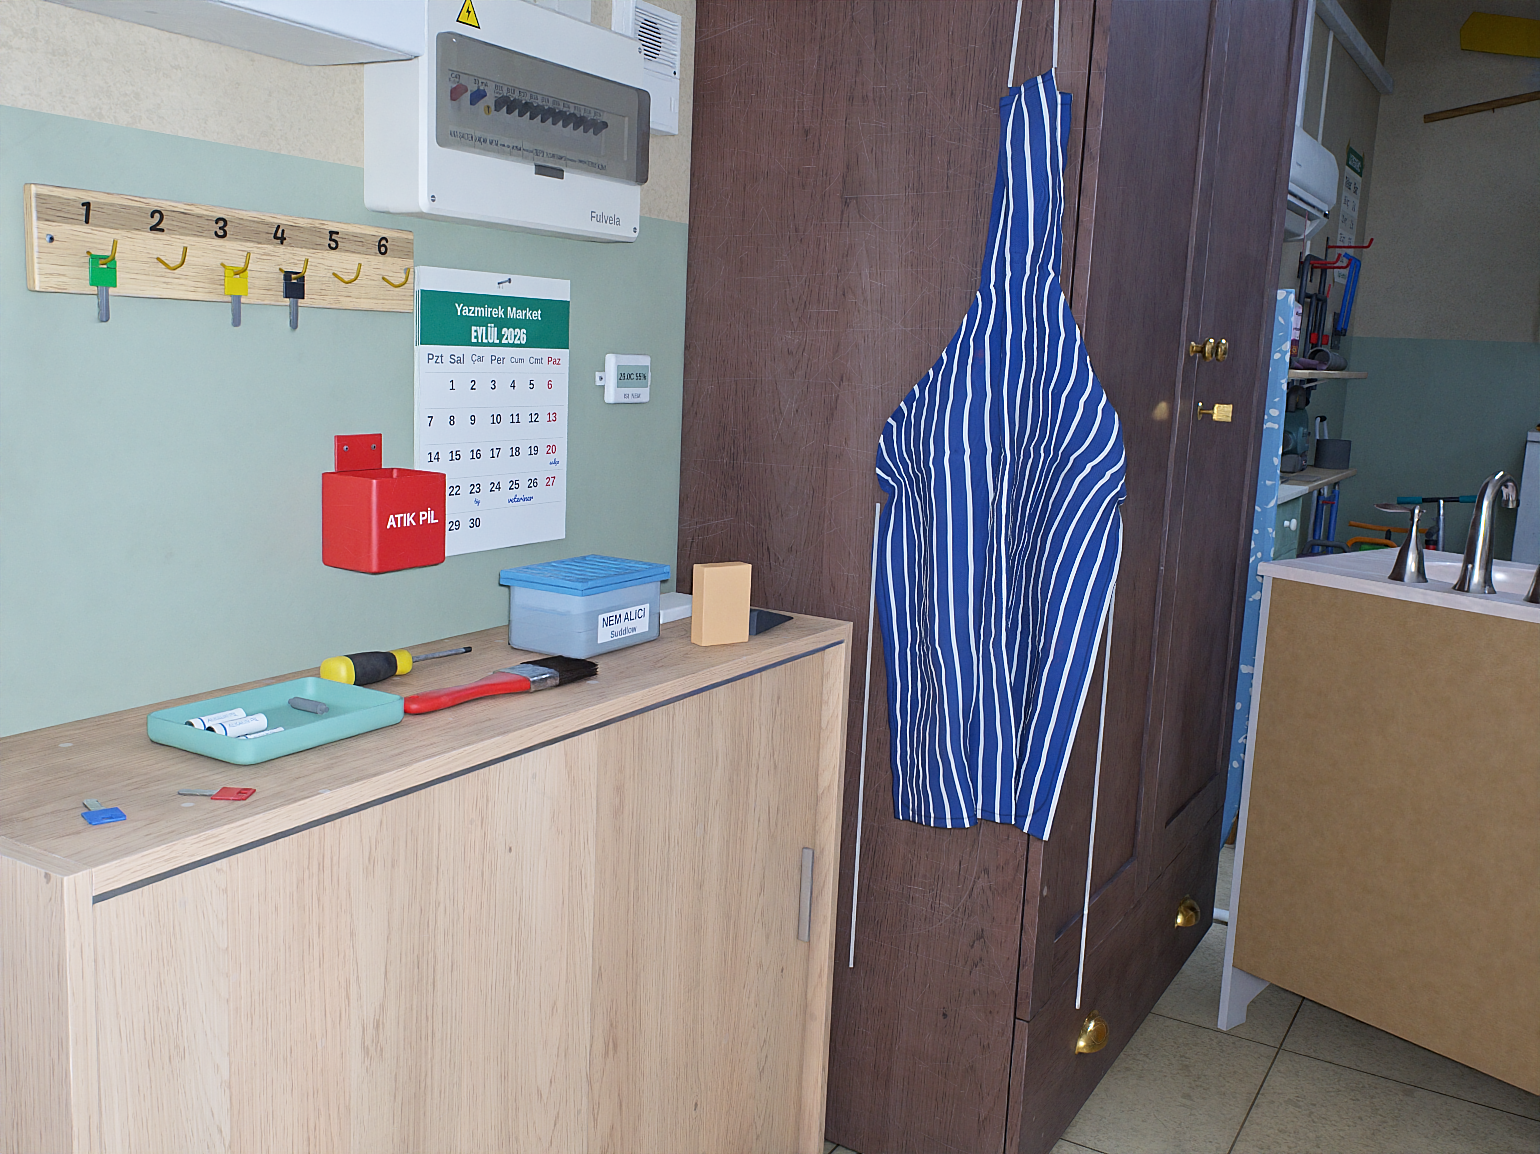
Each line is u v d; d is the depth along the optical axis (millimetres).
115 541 1178
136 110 1148
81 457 1142
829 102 1710
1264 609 2311
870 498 1745
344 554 1343
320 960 1033
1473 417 6496
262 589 1315
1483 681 2045
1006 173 1546
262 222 1242
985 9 1599
